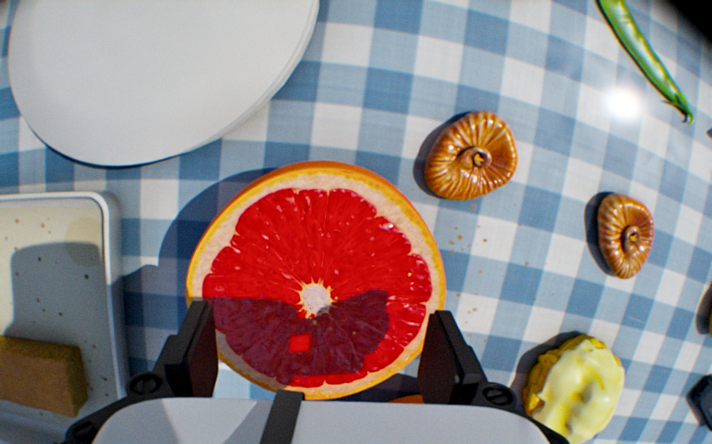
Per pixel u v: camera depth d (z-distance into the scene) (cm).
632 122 17.9
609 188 20.2
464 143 18.9
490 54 17.3
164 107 16.7
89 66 15.2
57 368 24.7
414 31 17.0
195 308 14.6
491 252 22.8
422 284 18.4
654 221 20.7
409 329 19.9
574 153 19.5
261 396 28.1
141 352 26.9
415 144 20.2
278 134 20.2
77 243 22.7
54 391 25.7
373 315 19.4
